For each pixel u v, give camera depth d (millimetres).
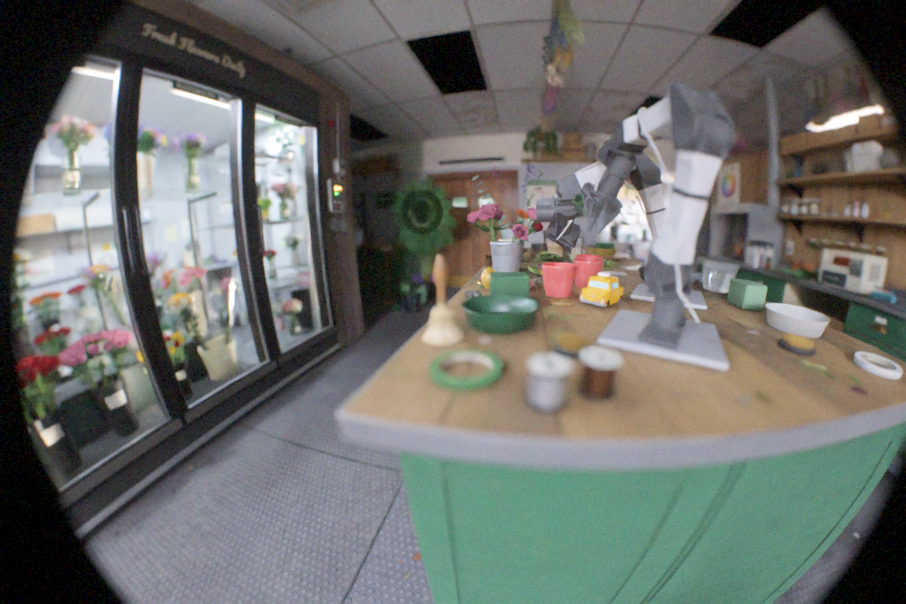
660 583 370
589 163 4292
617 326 541
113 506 593
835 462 245
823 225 1379
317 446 1347
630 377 373
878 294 712
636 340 465
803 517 280
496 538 385
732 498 290
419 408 325
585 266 912
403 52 2009
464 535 396
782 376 313
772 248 1888
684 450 242
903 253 708
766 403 265
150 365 909
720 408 276
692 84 2122
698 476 290
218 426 1282
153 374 921
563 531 357
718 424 251
